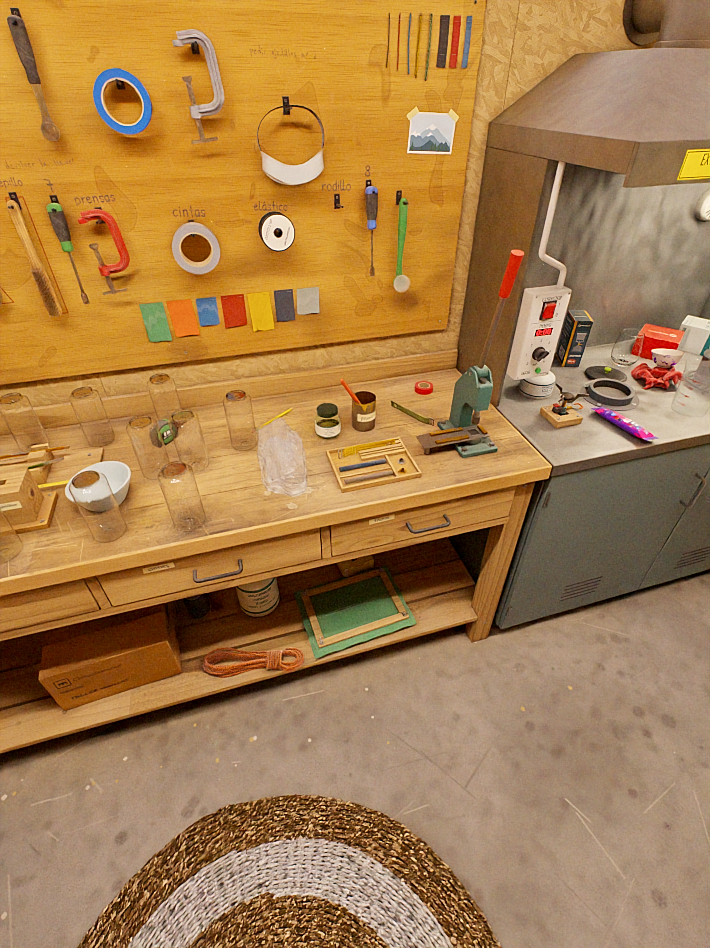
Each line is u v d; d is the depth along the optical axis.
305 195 1.271
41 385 1.390
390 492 1.225
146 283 1.289
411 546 2.043
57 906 1.276
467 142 1.307
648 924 1.247
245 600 1.713
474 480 1.261
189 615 1.774
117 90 1.043
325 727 1.629
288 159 1.211
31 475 1.143
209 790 1.484
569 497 1.432
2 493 1.059
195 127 1.119
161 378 1.363
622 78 1.058
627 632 1.908
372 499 1.204
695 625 1.932
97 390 1.446
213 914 1.256
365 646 1.681
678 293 1.863
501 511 1.384
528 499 1.416
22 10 0.934
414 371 1.711
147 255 1.250
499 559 1.568
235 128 1.142
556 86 1.214
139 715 1.660
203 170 1.174
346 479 1.237
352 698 1.705
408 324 1.591
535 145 1.152
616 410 1.527
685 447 1.435
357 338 1.568
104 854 1.362
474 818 1.427
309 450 1.365
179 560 1.135
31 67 0.956
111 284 1.228
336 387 1.647
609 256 1.672
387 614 1.740
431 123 1.254
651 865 1.341
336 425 1.376
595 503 1.492
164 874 1.319
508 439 1.405
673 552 1.854
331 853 1.356
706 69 1.033
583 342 1.696
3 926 1.246
